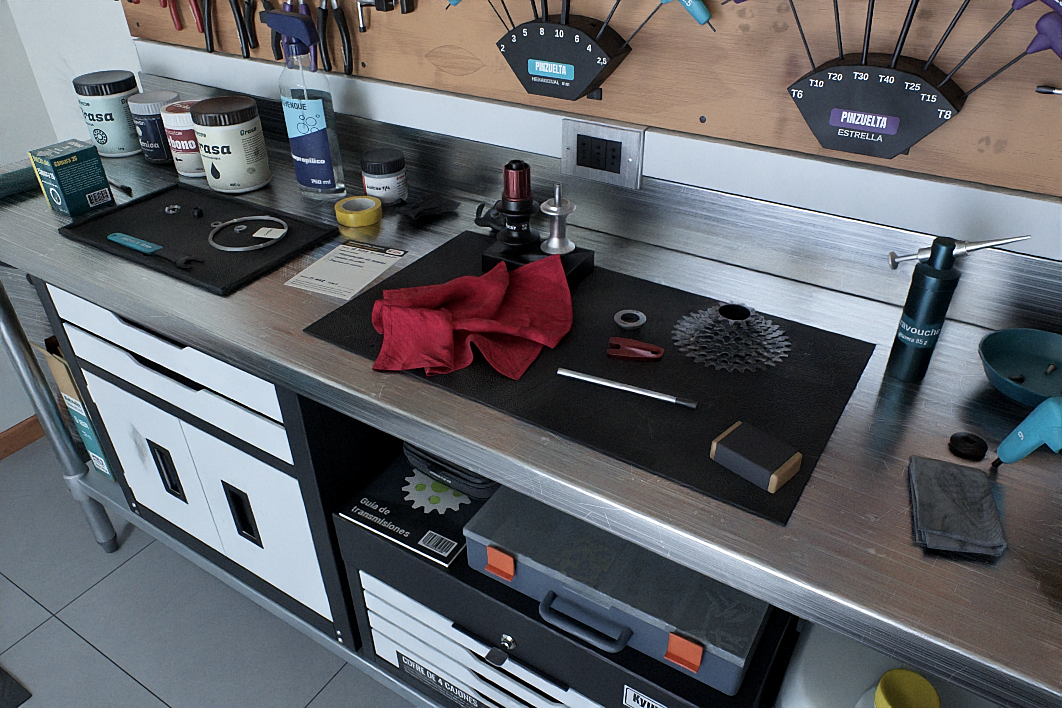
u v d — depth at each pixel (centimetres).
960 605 59.0
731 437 71.7
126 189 129.9
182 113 129.5
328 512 109.8
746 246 103.0
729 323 85.8
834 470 71.6
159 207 124.2
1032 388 79.1
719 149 97.8
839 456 73.2
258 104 142.5
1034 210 82.1
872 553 63.4
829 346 88.1
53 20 169.5
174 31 146.3
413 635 114.2
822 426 76.4
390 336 89.1
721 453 71.1
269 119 142.8
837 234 95.5
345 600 120.0
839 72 81.2
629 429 76.5
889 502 68.1
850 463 72.3
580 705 97.1
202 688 148.9
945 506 65.9
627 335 90.7
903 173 88.2
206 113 121.6
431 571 100.5
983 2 76.8
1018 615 58.2
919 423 77.0
